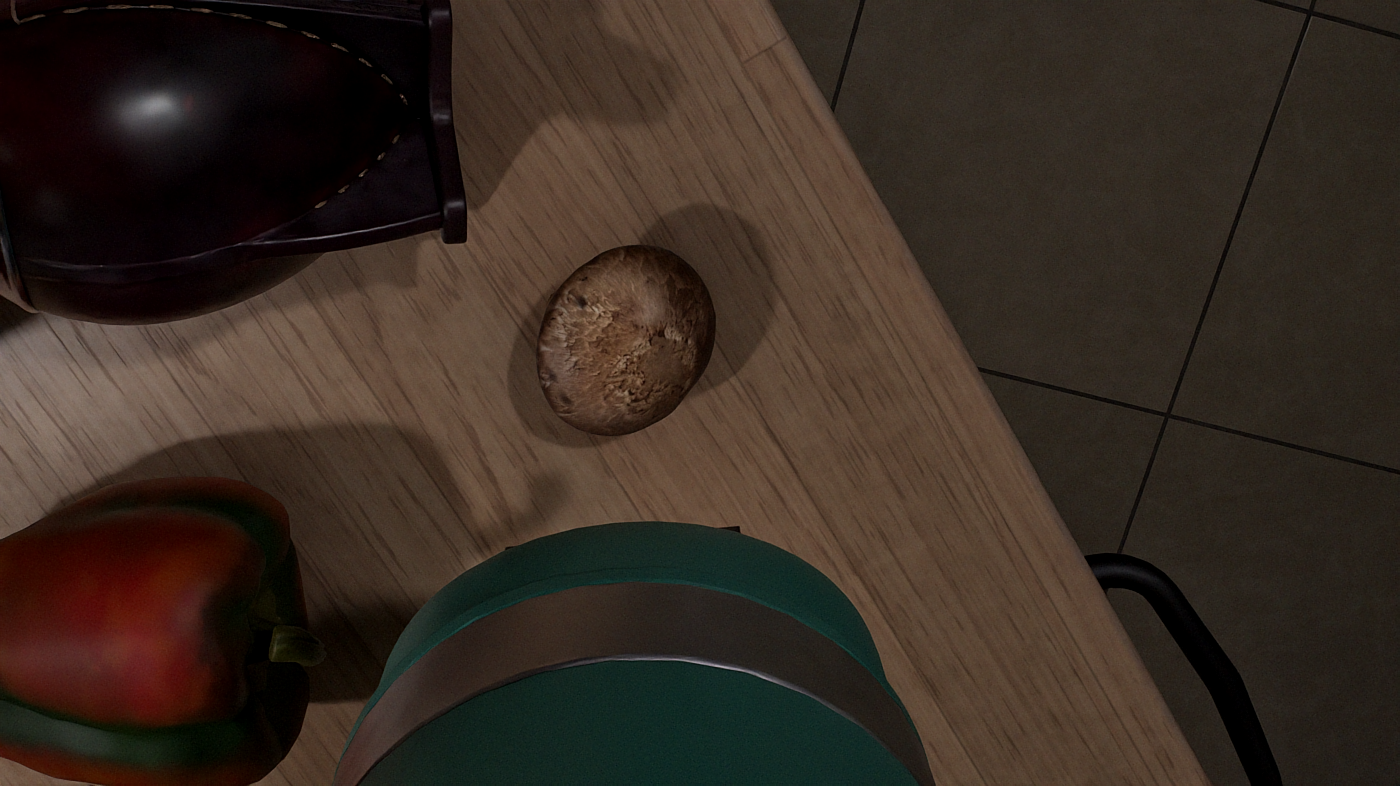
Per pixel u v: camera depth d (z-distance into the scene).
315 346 0.453
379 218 0.382
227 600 0.404
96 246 0.361
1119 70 1.337
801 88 0.437
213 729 0.416
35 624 0.402
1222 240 1.379
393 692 0.205
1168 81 1.341
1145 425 1.424
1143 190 1.366
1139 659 0.488
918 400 0.463
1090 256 1.380
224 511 0.425
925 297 0.454
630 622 0.195
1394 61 1.342
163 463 0.461
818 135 0.441
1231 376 1.413
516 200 0.443
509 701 0.183
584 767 0.167
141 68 0.354
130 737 0.412
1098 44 1.331
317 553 0.470
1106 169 1.360
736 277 0.451
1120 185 1.364
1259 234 1.379
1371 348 1.410
